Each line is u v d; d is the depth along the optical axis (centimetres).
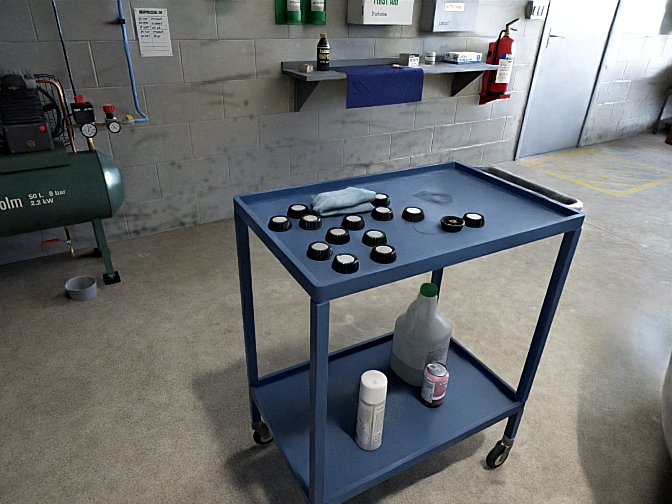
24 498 124.6
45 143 189.5
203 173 265.9
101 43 213.3
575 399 162.4
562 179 372.1
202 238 262.0
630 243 273.1
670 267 248.8
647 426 152.8
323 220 97.7
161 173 253.1
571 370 175.4
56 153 190.1
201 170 264.5
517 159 415.0
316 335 75.4
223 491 128.1
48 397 155.9
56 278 220.8
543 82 391.1
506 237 88.7
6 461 134.3
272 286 220.4
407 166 348.8
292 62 264.3
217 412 152.5
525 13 346.4
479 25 327.8
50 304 202.3
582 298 219.4
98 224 207.8
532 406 158.9
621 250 264.7
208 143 260.0
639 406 160.4
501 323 200.1
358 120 307.3
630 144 476.8
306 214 95.9
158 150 247.1
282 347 182.0
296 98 276.2
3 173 184.4
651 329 199.6
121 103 228.2
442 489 130.7
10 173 185.3
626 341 191.8
